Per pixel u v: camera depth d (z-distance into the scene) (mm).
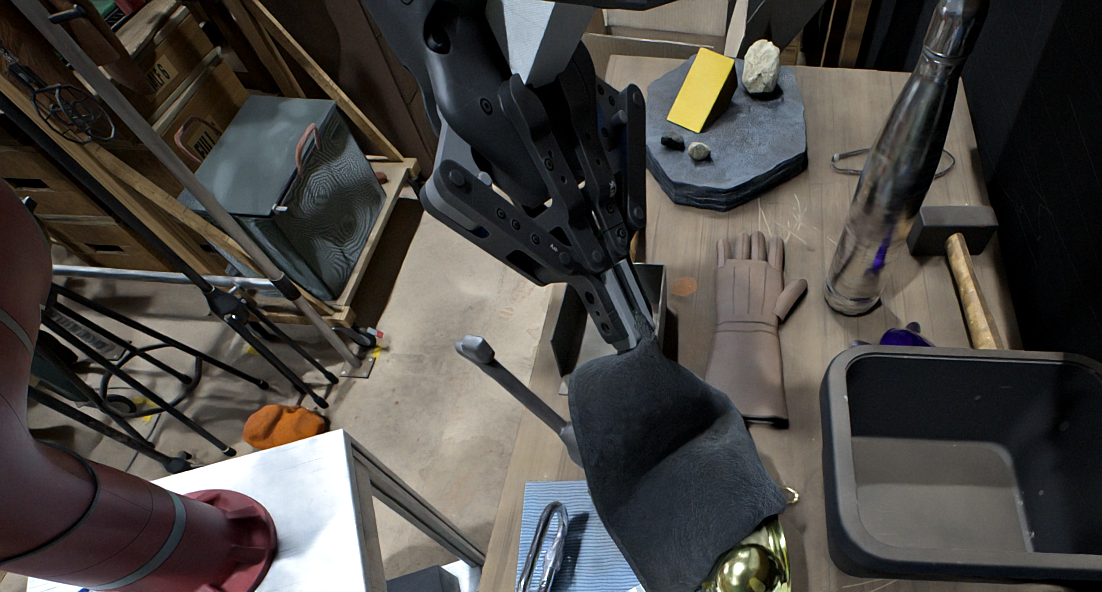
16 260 367
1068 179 549
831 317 562
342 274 1448
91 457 1395
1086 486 403
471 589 1109
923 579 434
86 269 1240
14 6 896
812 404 516
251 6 1327
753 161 620
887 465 486
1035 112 617
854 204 462
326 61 1533
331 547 604
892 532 459
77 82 954
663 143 618
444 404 1479
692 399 287
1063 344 537
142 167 1337
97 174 1061
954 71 359
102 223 1474
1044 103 601
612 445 273
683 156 621
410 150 1763
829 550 444
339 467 646
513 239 187
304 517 619
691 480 318
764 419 504
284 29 1379
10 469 366
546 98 186
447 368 1530
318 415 1410
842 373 393
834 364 396
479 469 1397
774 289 555
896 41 1169
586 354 516
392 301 1631
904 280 586
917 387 433
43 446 414
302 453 653
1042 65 611
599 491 300
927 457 490
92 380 1495
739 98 670
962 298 551
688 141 632
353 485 644
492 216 179
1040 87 611
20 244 374
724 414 331
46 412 1449
